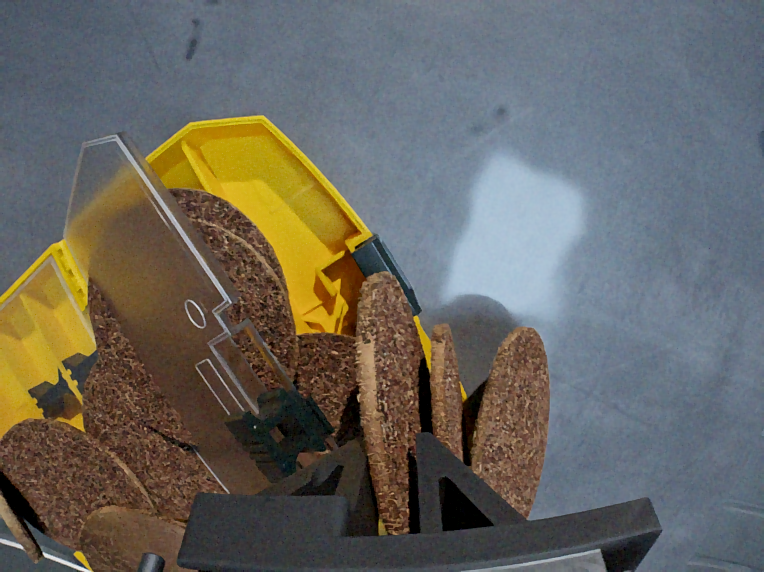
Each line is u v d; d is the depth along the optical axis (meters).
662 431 0.290
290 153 0.255
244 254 0.210
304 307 0.269
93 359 0.250
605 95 0.256
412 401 0.159
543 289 0.273
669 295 0.275
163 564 0.073
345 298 0.269
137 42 0.244
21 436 0.219
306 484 0.098
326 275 0.262
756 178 0.264
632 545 0.066
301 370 0.244
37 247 0.262
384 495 0.106
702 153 0.262
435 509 0.101
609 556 0.068
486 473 0.181
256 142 0.254
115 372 0.228
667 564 0.311
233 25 0.245
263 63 0.250
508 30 0.249
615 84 0.255
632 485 0.296
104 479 0.228
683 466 0.296
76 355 0.265
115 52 0.244
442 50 0.251
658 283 0.274
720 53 0.251
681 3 0.246
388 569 0.066
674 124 0.259
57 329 0.261
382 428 0.110
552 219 0.267
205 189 0.235
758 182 0.265
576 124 0.259
